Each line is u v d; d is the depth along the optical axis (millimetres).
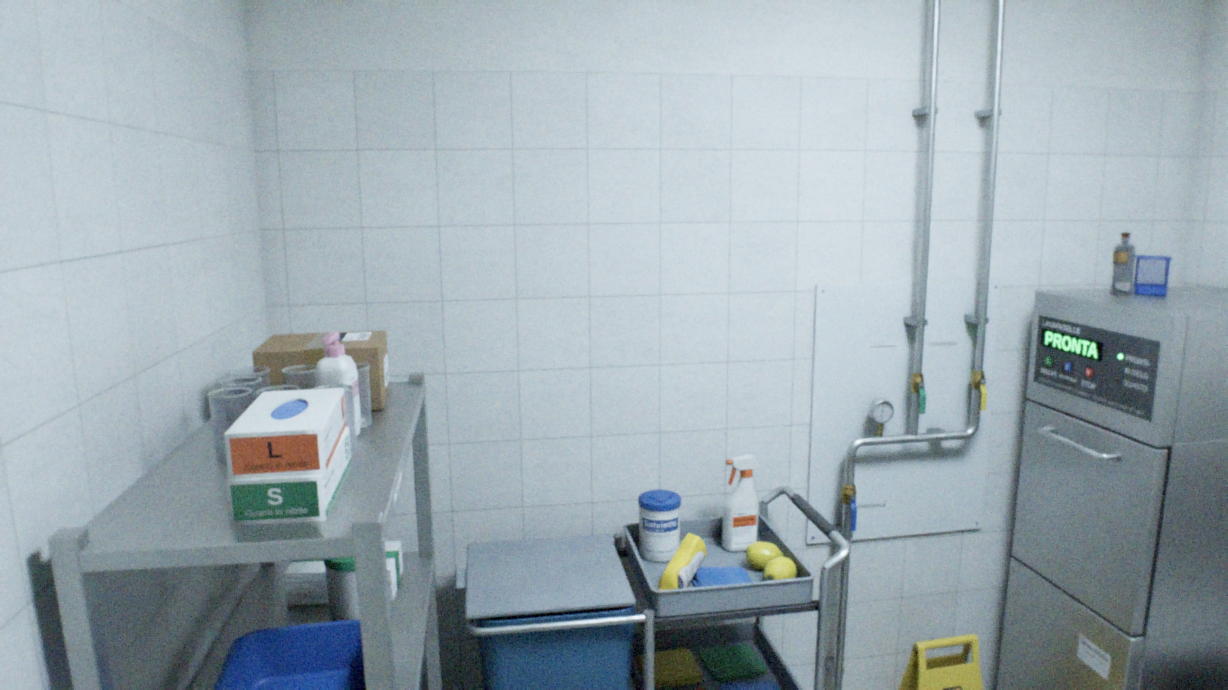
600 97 2190
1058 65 2384
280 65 2047
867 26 2271
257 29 2023
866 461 2499
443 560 2351
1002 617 2703
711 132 2255
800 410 2446
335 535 1027
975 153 2391
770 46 2238
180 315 1526
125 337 1280
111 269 1236
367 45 2072
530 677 1903
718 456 2430
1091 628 2187
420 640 1569
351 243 2154
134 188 1330
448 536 2340
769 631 2565
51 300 1053
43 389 1025
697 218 2292
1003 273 2475
